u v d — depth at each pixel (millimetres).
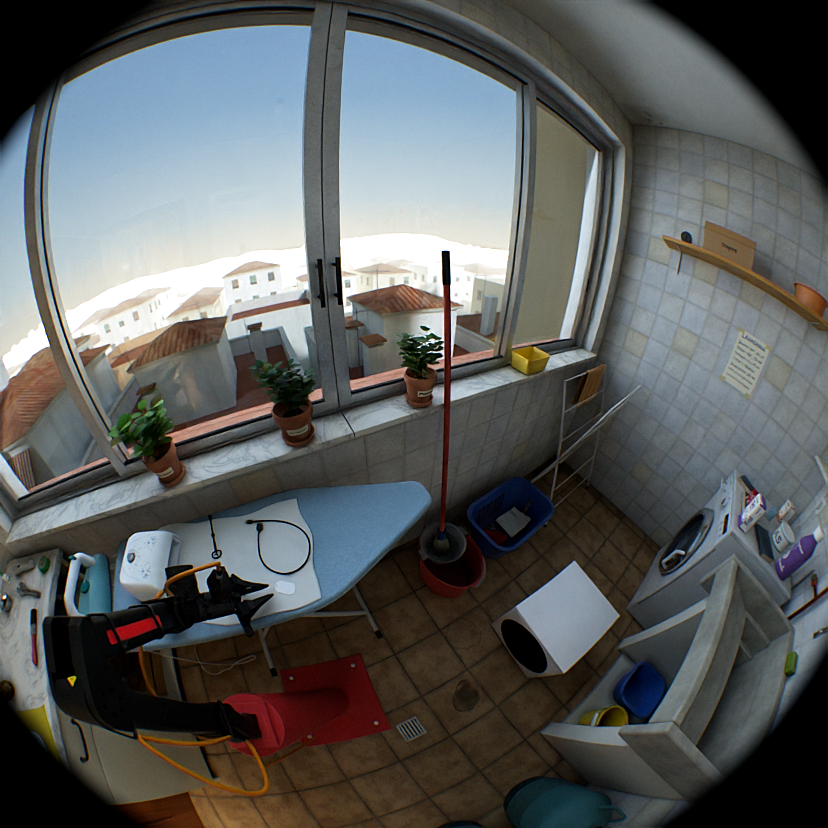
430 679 847
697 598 558
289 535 599
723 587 326
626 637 825
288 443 690
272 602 456
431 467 1146
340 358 751
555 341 1354
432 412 955
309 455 784
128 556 383
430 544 1284
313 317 646
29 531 249
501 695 747
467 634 1025
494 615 1095
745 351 585
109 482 505
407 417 832
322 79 272
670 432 1125
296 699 395
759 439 566
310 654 917
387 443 926
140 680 462
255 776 319
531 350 1170
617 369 1386
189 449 637
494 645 964
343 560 560
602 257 1097
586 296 1278
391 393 916
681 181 520
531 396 1270
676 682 212
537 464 1899
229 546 550
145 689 386
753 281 394
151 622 190
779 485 424
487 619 1081
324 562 552
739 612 251
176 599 273
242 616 366
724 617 242
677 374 1016
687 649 419
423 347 831
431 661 922
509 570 1299
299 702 387
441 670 882
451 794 340
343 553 574
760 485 551
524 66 329
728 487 680
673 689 199
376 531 627
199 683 644
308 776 390
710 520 687
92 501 441
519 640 881
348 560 561
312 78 261
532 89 411
